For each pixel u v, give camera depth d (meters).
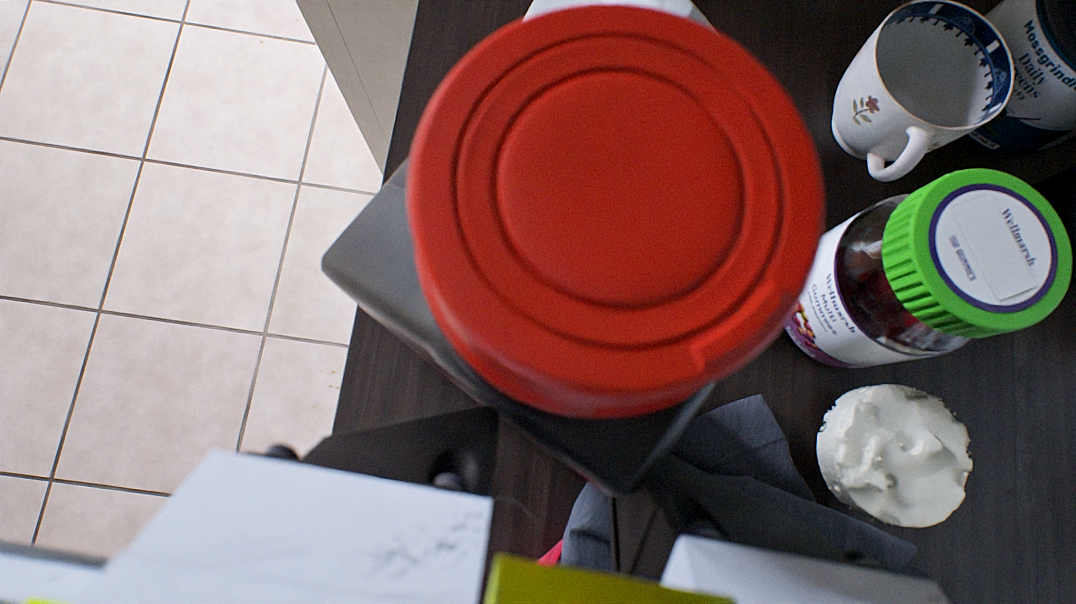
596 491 0.270
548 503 0.289
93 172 1.158
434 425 0.129
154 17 1.228
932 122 0.321
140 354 1.099
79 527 1.039
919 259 0.209
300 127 1.201
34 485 1.047
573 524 0.262
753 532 0.105
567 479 0.292
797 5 0.350
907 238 0.214
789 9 0.349
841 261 0.272
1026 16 0.283
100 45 1.207
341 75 0.732
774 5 0.349
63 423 1.069
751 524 0.109
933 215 0.212
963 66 0.302
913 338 0.266
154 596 0.066
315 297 1.139
